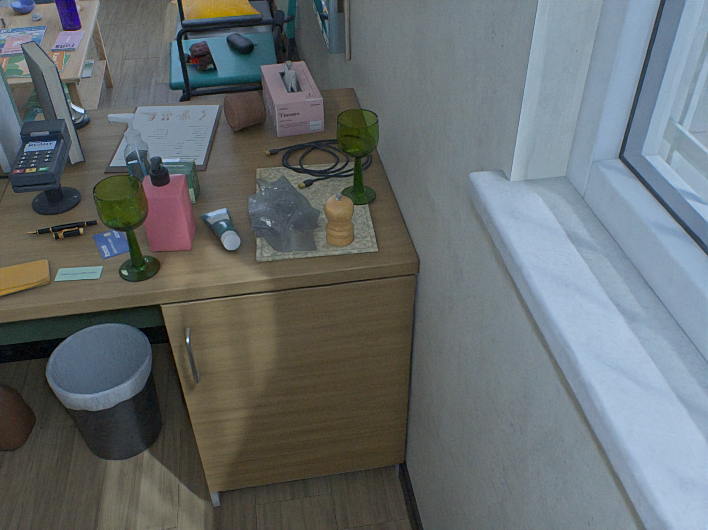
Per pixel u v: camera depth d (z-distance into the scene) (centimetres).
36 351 207.7
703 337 55.6
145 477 177.2
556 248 67.5
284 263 127.6
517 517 88.1
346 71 196.1
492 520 99.7
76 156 155.3
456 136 95.5
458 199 98.1
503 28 73.6
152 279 124.5
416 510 161.0
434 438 133.6
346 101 179.1
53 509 170.4
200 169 153.1
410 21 114.2
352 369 144.0
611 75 65.2
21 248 132.0
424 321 130.4
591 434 63.6
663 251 59.8
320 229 135.0
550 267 65.3
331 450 160.7
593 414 53.5
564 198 74.3
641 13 61.4
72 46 287.6
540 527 80.0
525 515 84.8
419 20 108.3
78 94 273.3
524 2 67.4
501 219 71.4
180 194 123.5
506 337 84.3
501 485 93.4
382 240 132.7
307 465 162.9
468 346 101.8
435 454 134.4
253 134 165.9
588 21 66.4
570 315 60.2
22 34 300.1
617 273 64.5
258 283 124.7
